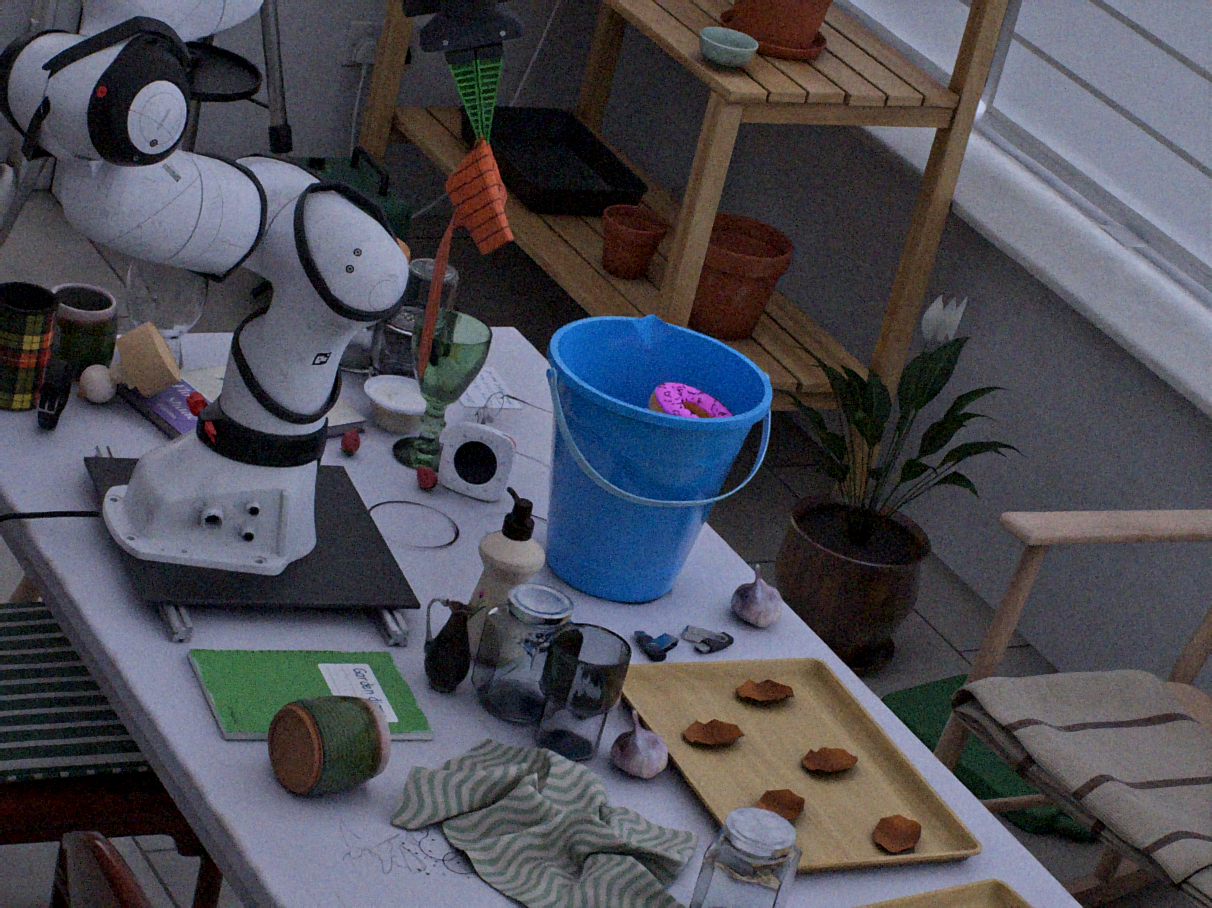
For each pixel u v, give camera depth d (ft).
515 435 12.547
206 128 19.450
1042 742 13.068
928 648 16.914
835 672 11.452
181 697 10.332
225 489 10.895
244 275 19.112
